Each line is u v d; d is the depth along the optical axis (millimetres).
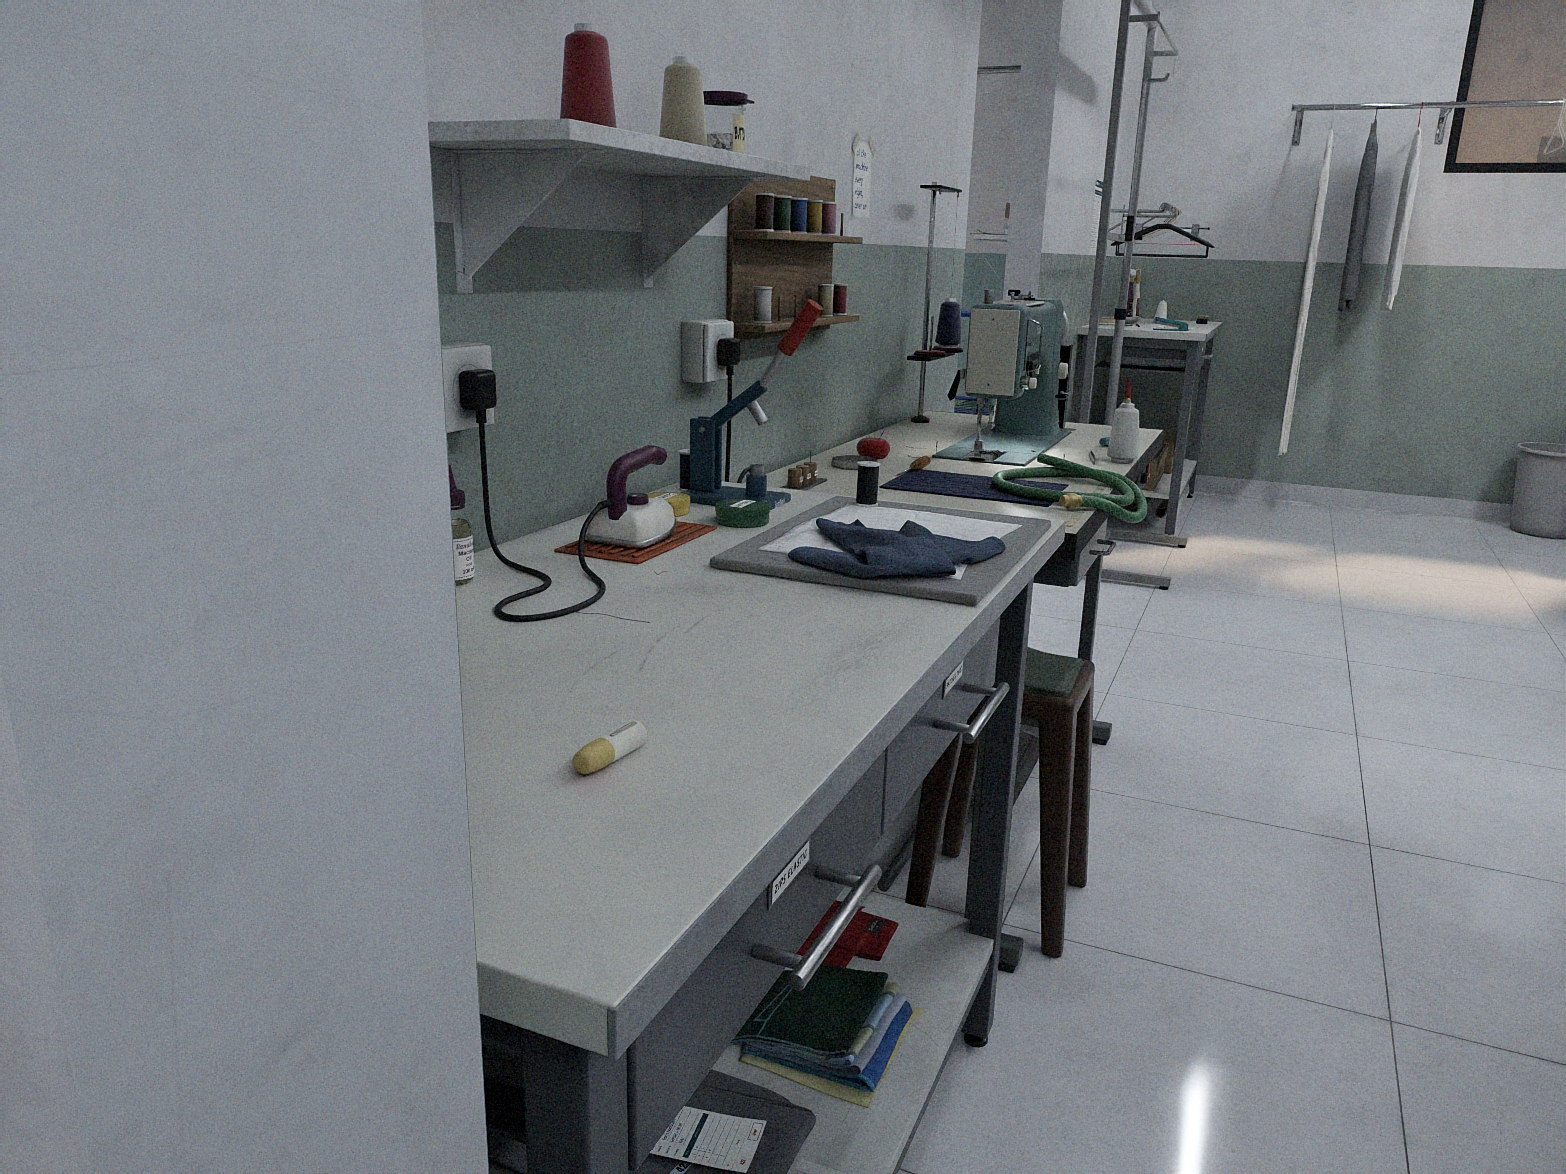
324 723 273
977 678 1270
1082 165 4367
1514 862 2274
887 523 1403
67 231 200
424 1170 335
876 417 2534
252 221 235
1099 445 2376
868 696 887
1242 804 2486
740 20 1707
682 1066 666
